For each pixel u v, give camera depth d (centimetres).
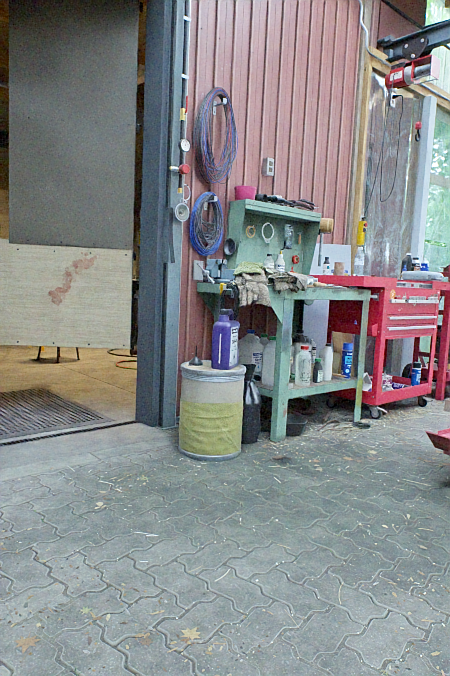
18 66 284.9
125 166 296.0
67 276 300.8
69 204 295.7
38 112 288.5
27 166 291.3
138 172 782.1
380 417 349.3
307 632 129.5
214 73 302.6
